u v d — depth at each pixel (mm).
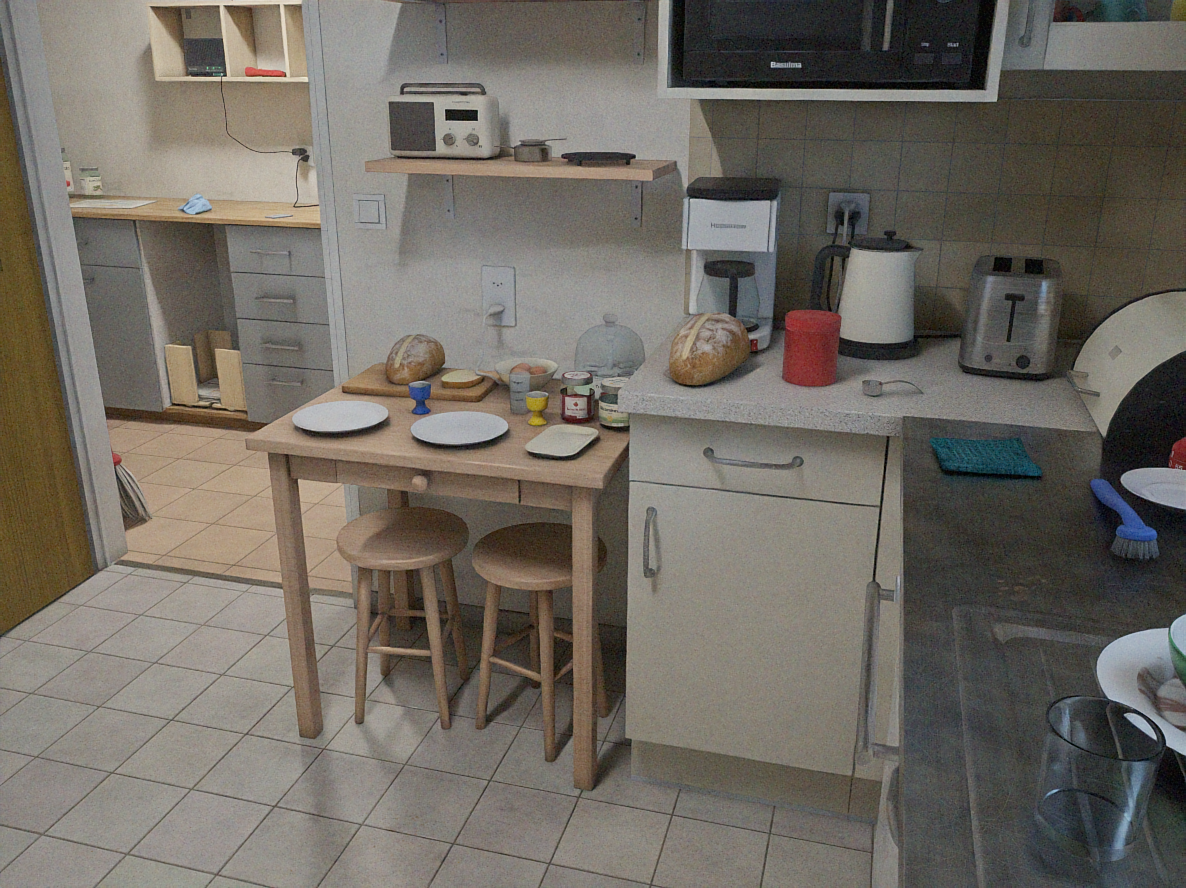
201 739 2357
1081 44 1715
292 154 4326
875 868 1722
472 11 2296
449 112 2231
